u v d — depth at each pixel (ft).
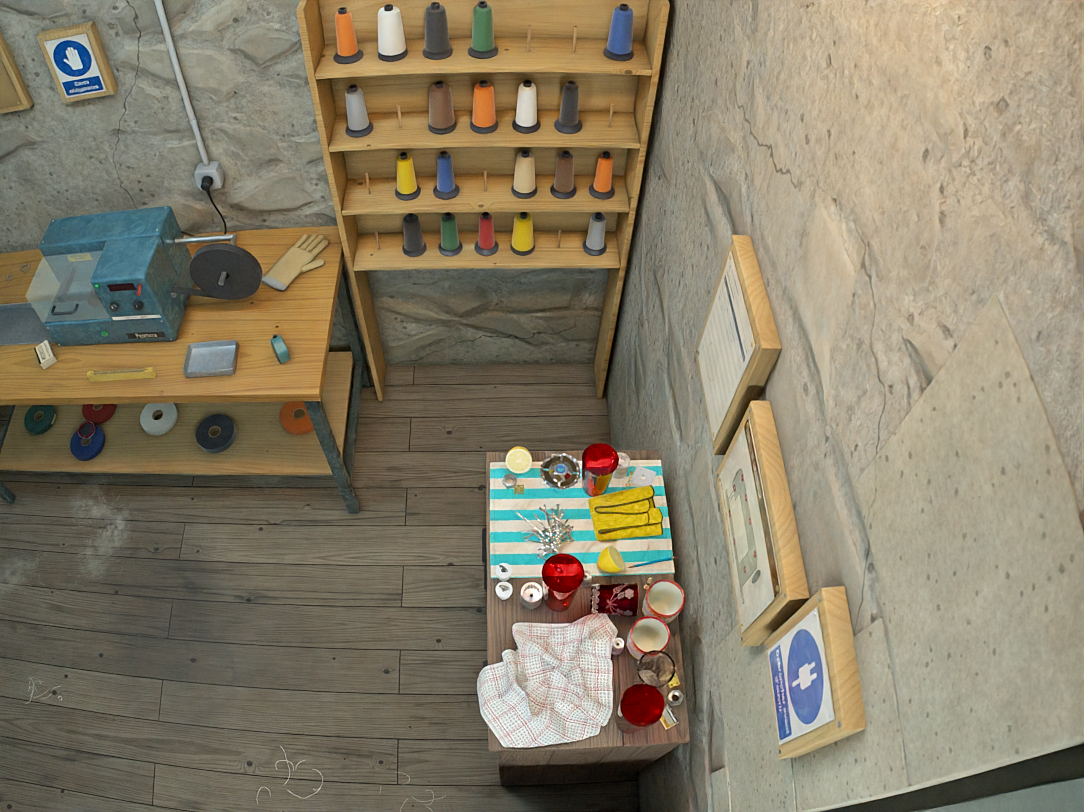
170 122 6.883
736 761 4.338
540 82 6.762
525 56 6.143
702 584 5.378
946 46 2.042
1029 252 1.767
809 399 3.448
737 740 4.352
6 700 7.675
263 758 7.668
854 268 2.920
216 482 9.521
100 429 9.049
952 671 2.113
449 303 9.522
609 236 8.397
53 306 6.617
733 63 4.308
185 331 7.307
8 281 7.701
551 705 4.944
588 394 10.413
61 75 6.050
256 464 8.955
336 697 8.114
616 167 7.667
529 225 7.895
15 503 9.176
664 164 6.417
